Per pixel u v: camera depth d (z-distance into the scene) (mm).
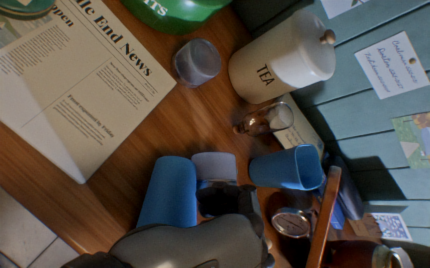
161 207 258
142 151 313
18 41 248
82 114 272
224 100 419
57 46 270
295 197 483
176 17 336
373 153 524
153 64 340
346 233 574
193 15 337
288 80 372
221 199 235
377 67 414
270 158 380
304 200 499
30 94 246
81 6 295
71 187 257
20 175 233
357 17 385
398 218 506
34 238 912
